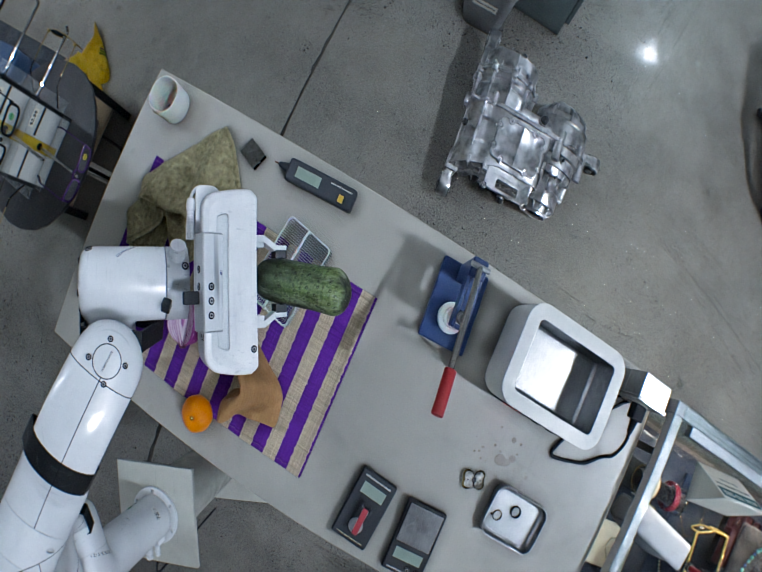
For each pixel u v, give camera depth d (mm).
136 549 730
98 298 402
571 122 1448
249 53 1723
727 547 1064
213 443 754
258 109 1711
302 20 1729
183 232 722
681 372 1663
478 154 1463
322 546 1632
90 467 349
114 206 774
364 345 763
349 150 1703
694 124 1715
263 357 755
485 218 1691
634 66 1725
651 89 1721
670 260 1685
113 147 1705
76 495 346
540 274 1682
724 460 700
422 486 752
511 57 1446
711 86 1725
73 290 766
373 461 754
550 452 749
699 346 1668
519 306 731
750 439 1647
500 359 692
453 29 1728
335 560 1629
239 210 514
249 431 753
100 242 771
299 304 564
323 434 756
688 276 1682
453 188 1696
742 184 1703
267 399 722
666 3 1744
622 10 1739
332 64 1720
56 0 1745
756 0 1755
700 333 1671
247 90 1715
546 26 1719
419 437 756
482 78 1516
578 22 1733
